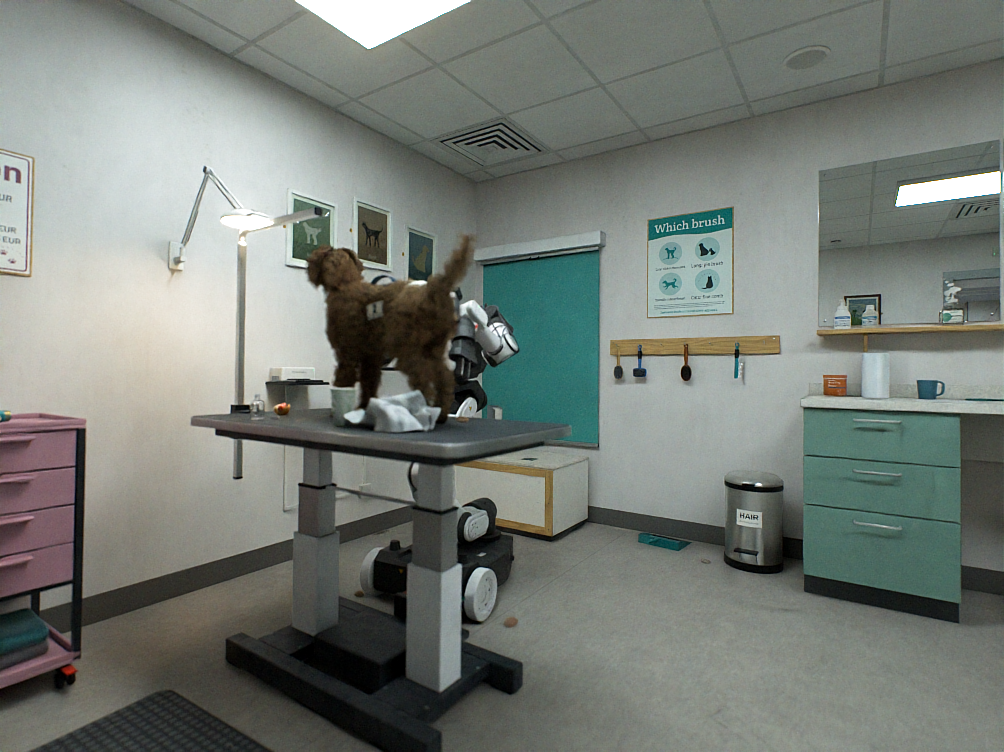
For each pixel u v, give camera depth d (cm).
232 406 203.3
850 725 153.2
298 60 257.7
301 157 288.4
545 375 380.4
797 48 244.0
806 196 293.7
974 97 255.2
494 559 237.8
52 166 199.3
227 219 200.9
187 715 153.0
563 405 371.9
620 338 351.9
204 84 245.6
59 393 201.0
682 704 162.1
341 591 242.8
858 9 217.7
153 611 220.6
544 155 366.6
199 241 243.7
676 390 331.0
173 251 233.4
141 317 224.0
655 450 337.5
